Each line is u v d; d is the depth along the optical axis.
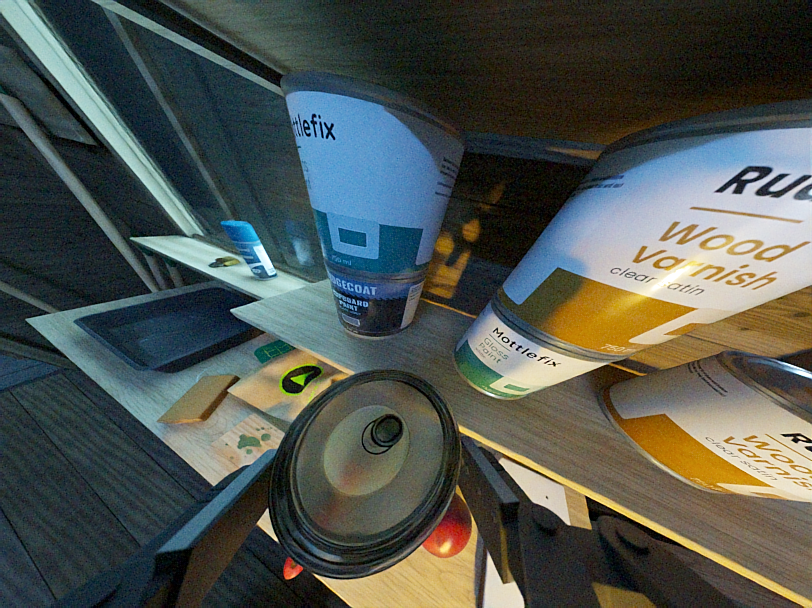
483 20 0.063
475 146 0.194
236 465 0.303
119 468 0.749
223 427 0.343
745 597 0.381
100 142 0.497
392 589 0.233
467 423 0.155
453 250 0.283
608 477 0.138
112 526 0.636
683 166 0.056
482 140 0.189
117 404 0.926
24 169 0.686
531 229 0.223
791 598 0.109
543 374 0.130
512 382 0.151
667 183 0.059
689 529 0.121
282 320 0.222
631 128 0.108
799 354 0.198
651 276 0.069
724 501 0.138
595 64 0.071
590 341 0.097
